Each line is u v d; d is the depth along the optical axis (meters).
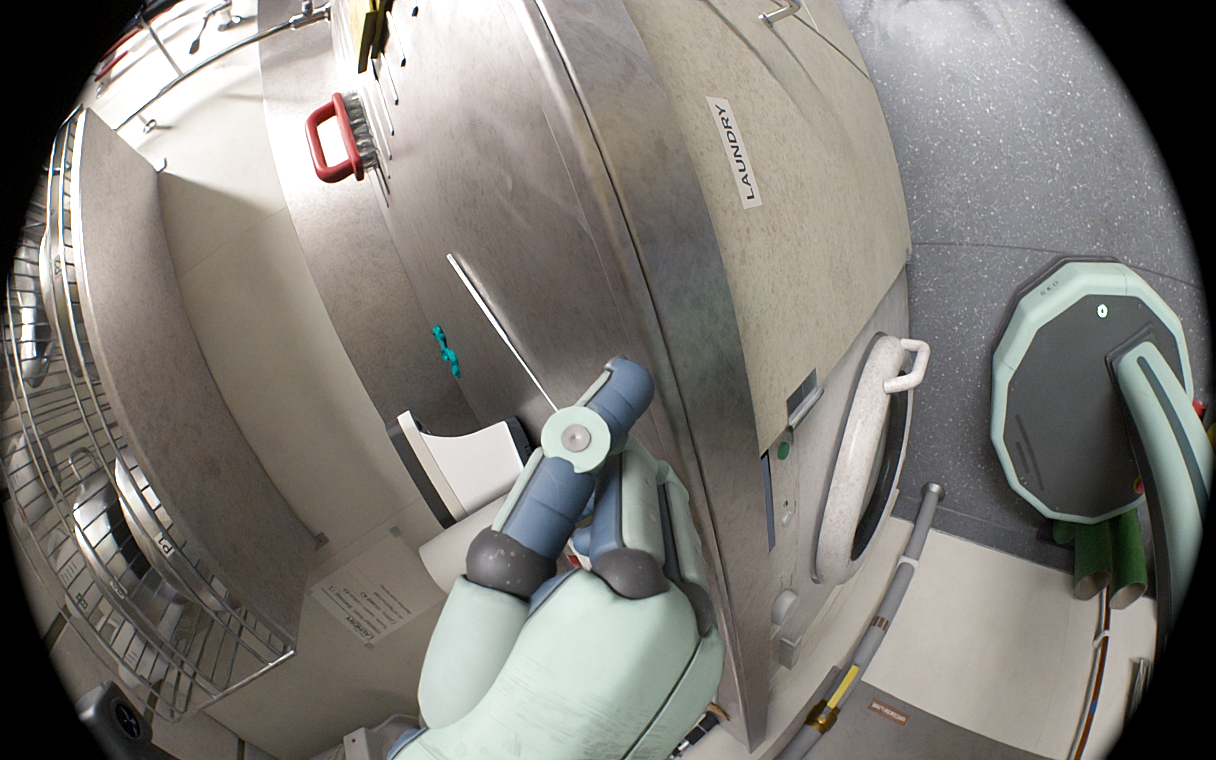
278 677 0.441
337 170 0.283
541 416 0.275
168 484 0.183
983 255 0.428
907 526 0.790
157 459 0.176
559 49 0.071
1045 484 0.317
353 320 0.502
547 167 0.109
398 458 0.599
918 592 0.611
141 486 0.167
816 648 0.643
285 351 0.447
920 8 0.190
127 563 0.134
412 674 0.654
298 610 0.325
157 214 0.202
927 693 0.391
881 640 0.531
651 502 0.075
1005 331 0.385
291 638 0.273
